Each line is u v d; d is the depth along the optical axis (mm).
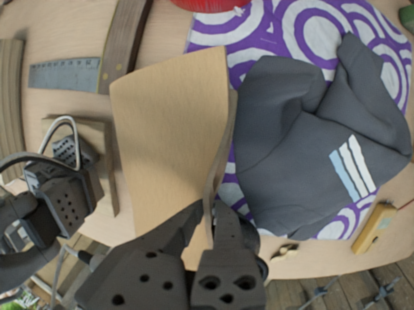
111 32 137
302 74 140
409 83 128
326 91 158
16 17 108
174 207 148
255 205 217
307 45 143
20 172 209
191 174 132
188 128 119
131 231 260
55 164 110
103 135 181
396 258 287
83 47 156
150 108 123
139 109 126
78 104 186
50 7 120
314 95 162
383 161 141
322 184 177
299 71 143
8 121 162
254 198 214
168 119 122
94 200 151
